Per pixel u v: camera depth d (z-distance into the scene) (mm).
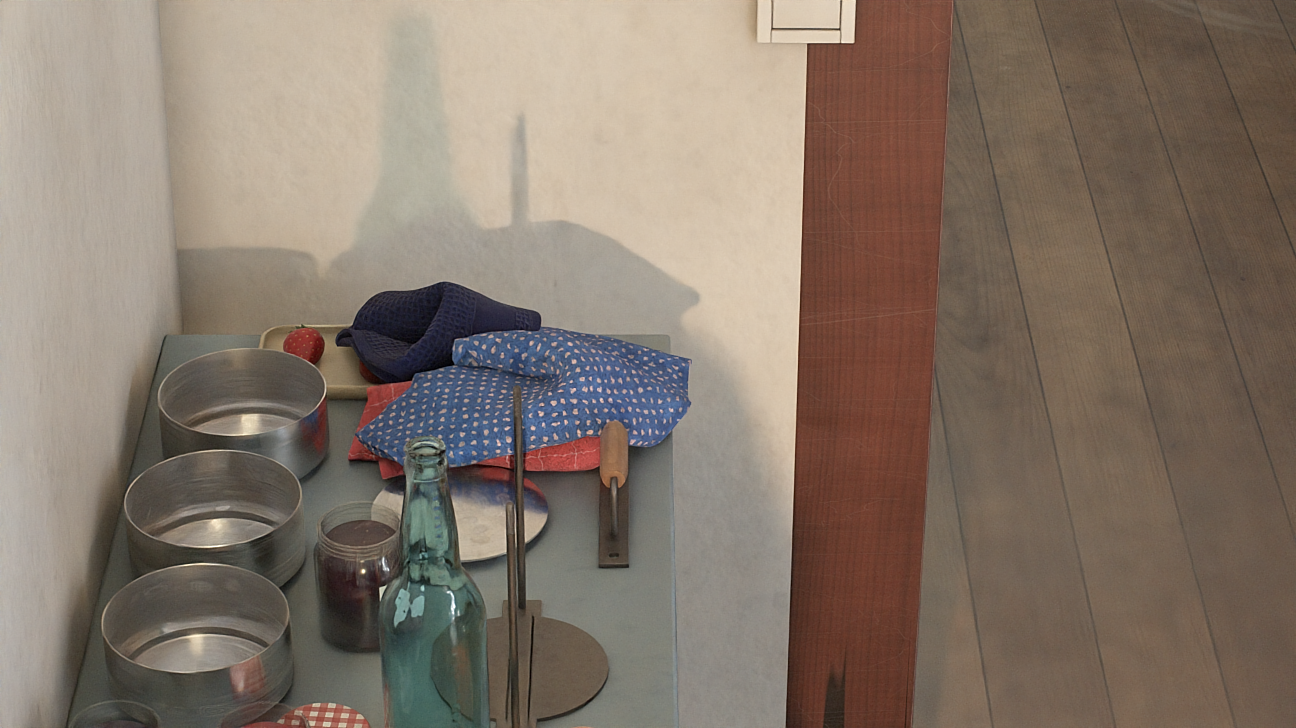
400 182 2577
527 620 2177
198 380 2394
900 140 2556
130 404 2362
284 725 1952
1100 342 4200
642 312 2641
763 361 2666
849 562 2772
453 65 2522
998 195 4577
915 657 2828
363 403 2438
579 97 2537
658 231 2601
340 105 2540
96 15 2198
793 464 2720
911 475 2725
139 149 2402
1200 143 4734
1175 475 3907
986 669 3548
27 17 1940
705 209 2591
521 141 2557
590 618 2185
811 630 2810
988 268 4381
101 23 2219
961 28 5101
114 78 2280
